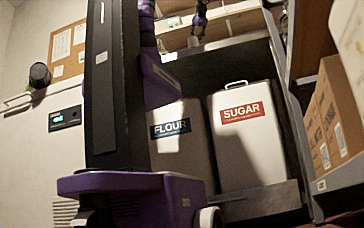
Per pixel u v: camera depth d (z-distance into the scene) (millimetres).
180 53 1436
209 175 1286
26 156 1394
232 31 2014
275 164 1212
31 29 2729
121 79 858
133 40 970
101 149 819
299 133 1029
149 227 748
